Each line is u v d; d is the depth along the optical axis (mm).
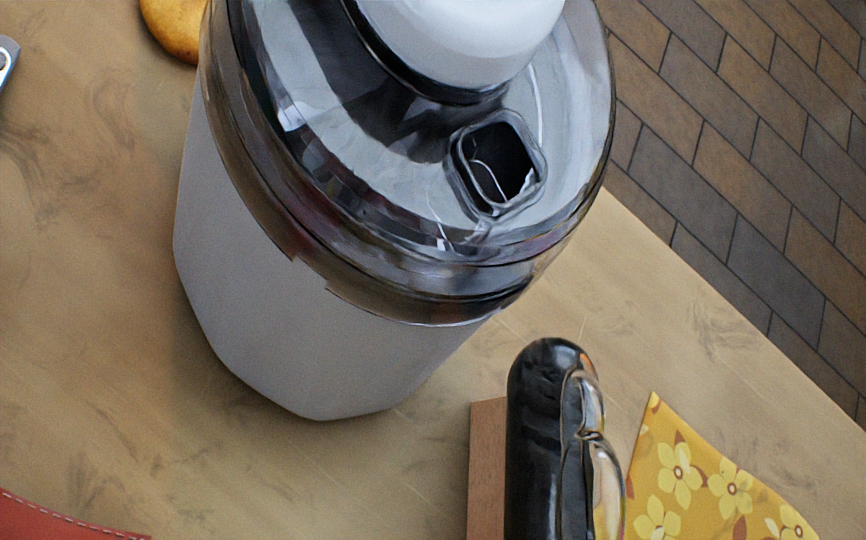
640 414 746
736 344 813
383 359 557
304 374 581
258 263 525
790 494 781
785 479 784
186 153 575
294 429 629
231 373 625
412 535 637
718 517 740
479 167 640
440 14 459
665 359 775
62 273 601
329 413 618
